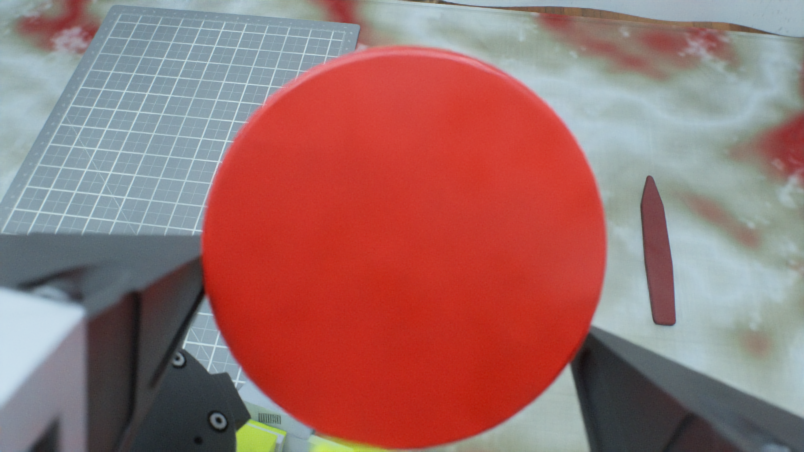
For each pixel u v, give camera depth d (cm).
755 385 44.0
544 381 10.7
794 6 60.0
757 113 57.6
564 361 10.7
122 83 59.6
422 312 10.4
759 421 8.5
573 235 10.5
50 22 64.8
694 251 49.8
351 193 10.1
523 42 62.7
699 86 59.4
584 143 55.8
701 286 48.2
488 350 10.5
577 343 10.7
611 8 64.9
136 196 52.6
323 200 10.1
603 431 10.7
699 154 55.1
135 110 57.8
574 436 42.2
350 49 61.9
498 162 10.3
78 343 5.9
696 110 57.8
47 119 57.3
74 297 6.7
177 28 63.7
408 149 10.1
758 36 63.2
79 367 6.1
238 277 10.1
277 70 60.4
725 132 56.4
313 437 28.2
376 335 10.3
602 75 60.2
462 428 10.6
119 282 7.5
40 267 7.3
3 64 61.5
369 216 10.2
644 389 9.5
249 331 10.2
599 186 53.3
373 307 10.3
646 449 9.1
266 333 10.2
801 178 53.6
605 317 46.9
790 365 44.8
